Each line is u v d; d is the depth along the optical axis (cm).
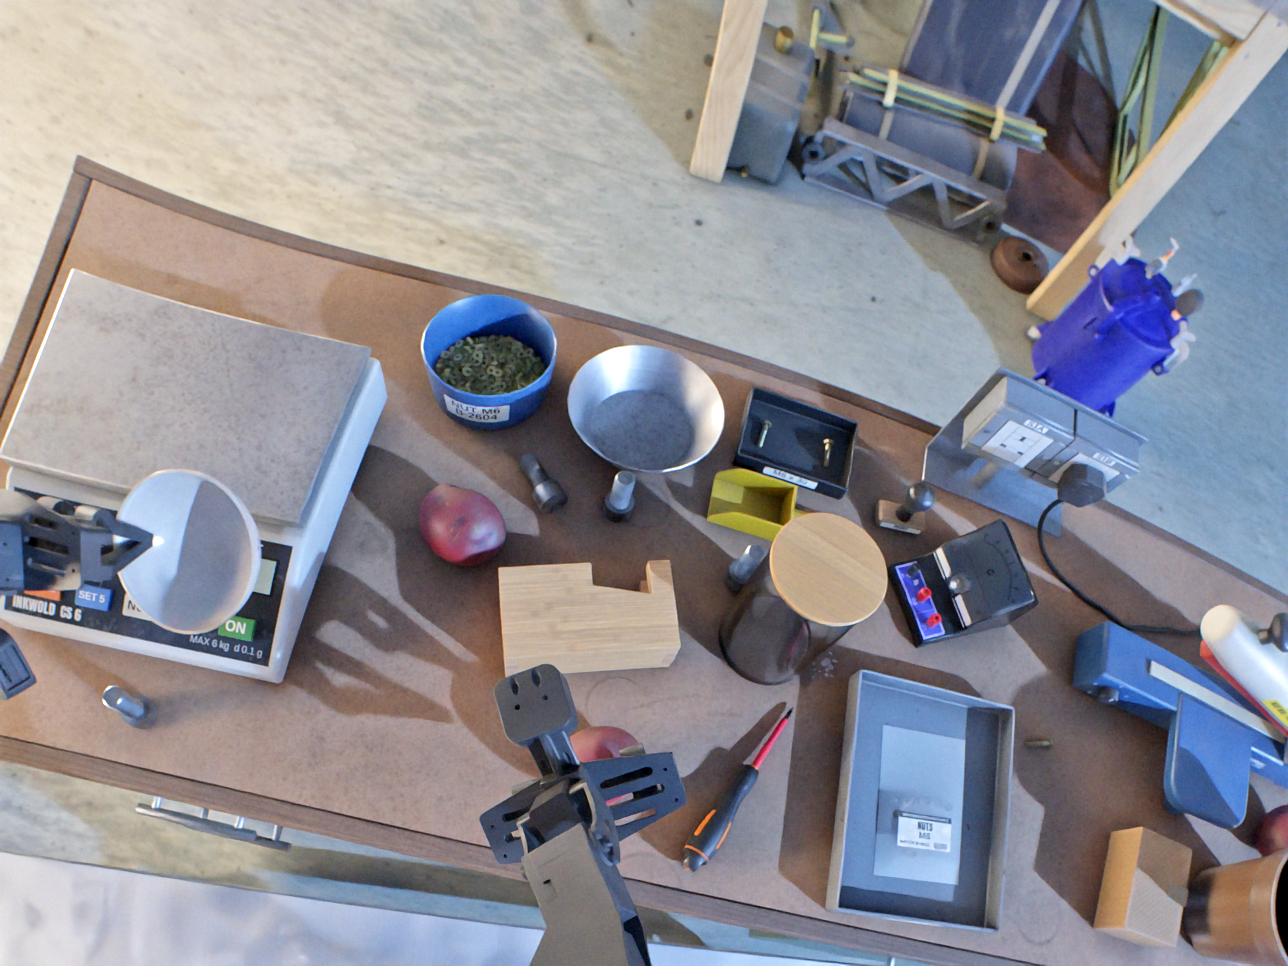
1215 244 242.5
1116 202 174.2
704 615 79.5
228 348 60.8
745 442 82.0
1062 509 92.3
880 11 214.6
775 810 79.4
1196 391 230.9
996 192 196.7
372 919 74.8
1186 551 97.3
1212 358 235.1
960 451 87.0
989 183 202.7
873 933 80.8
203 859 149.8
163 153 158.0
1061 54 231.8
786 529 62.3
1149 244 233.7
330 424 62.6
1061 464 78.2
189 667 67.0
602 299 181.4
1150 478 219.9
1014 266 209.7
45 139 152.3
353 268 73.6
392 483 73.0
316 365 62.6
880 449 86.5
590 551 77.2
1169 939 83.6
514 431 76.4
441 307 75.6
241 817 77.0
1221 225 244.4
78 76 155.2
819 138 187.9
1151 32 226.1
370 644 71.4
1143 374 189.7
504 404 71.0
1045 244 220.8
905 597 83.5
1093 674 84.9
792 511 79.2
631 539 78.4
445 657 73.0
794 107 177.6
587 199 183.2
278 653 65.5
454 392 68.6
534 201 179.6
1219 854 93.6
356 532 71.8
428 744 72.0
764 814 79.1
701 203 191.4
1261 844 92.3
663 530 79.3
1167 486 221.5
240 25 165.0
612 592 71.1
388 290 74.3
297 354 62.3
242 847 152.1
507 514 75.6
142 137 157.2
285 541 62.9
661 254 186.7
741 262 192.2
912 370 201.5
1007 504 89.8
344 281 73.2
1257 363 241.1
